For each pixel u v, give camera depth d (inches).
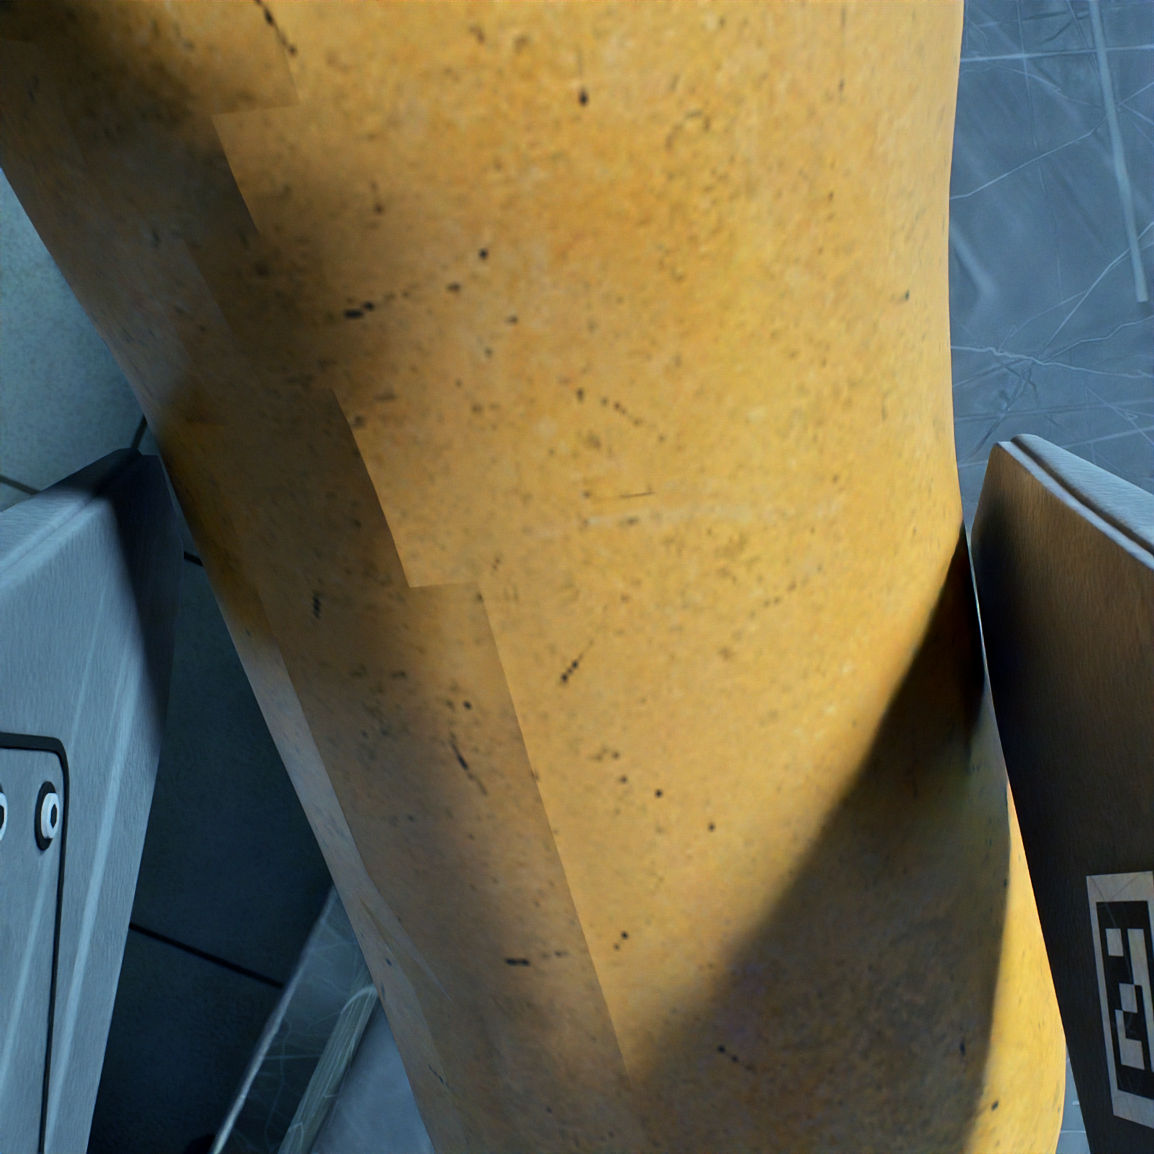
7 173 4.79
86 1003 4.97
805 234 4.47
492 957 5.39
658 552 4.71
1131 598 4.34
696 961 5.24
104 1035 5.15
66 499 4.93
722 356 4.52
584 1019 5.39
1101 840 4.69
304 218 4.22
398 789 5.20
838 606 4.95
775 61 4.20
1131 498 4.74
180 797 46.22
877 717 5.14
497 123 4.06
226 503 4.99
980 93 9.68
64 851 4.69
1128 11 9.61
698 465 4.63
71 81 4.25
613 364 4.45
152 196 4.31
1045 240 9.82
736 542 4.75
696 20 4.07
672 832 5.06
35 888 4.51
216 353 4.59
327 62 4.01
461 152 4.09
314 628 5.04
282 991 39.49
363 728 5.14
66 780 4.69
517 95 4.04
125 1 4.07
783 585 4.84
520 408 4.49
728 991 5.29
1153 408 9.99
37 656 4.46
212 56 4.05
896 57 4.46
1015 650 5.36
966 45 9.64
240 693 45.73
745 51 4.15
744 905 5.18
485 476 4.60
